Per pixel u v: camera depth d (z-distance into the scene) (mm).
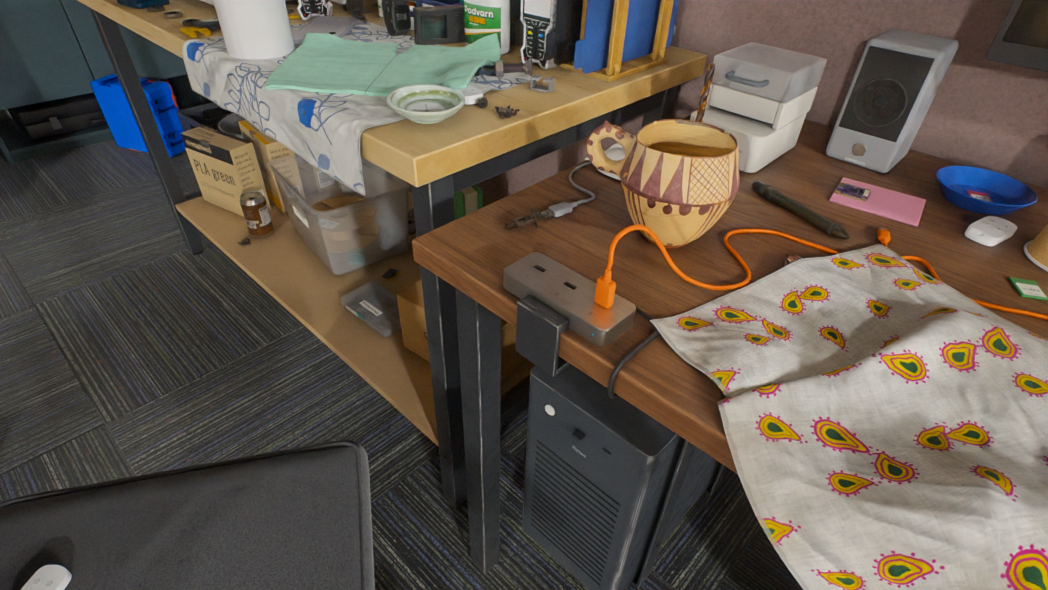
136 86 1515
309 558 604
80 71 2300
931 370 442
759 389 435
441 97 739
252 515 640
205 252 1862
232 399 1378
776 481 389
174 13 1084
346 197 1649
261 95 809
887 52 708
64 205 2063
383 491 1196
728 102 774
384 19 1013
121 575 584
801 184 743
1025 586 319
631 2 842
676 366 469
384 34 1026
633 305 497
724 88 770
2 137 2362
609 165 600
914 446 395
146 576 585
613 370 462
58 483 1184
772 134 740
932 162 814
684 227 564
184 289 1706
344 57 886
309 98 747
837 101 905
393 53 915
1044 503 333
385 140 659
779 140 771
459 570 1071
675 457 729
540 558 1095
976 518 333
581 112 807
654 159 531
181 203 1726
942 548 338
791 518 381
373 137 666
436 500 1184
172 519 632
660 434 675
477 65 802
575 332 495
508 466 1256
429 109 716
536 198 687
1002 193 729
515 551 1104
